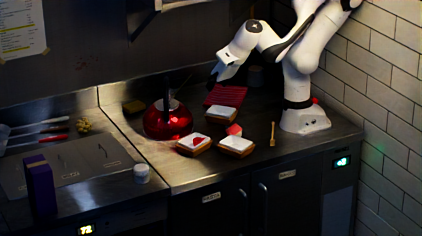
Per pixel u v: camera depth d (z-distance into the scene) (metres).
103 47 3.557
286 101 3.366
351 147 3.432
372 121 3.352
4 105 3.443
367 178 3.482
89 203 2.940
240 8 3.709
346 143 3.379
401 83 3.116
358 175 3.540
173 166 3.168
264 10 3.883
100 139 3.360
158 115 3.334
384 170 3.353
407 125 3.141
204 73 3.846
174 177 3.094
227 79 3.237
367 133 3.405
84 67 3.553
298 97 3.337
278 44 3.039
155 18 3.621
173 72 3.762
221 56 3.050
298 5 3.072
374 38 3.208
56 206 2.869
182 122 3.341
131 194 2.991
